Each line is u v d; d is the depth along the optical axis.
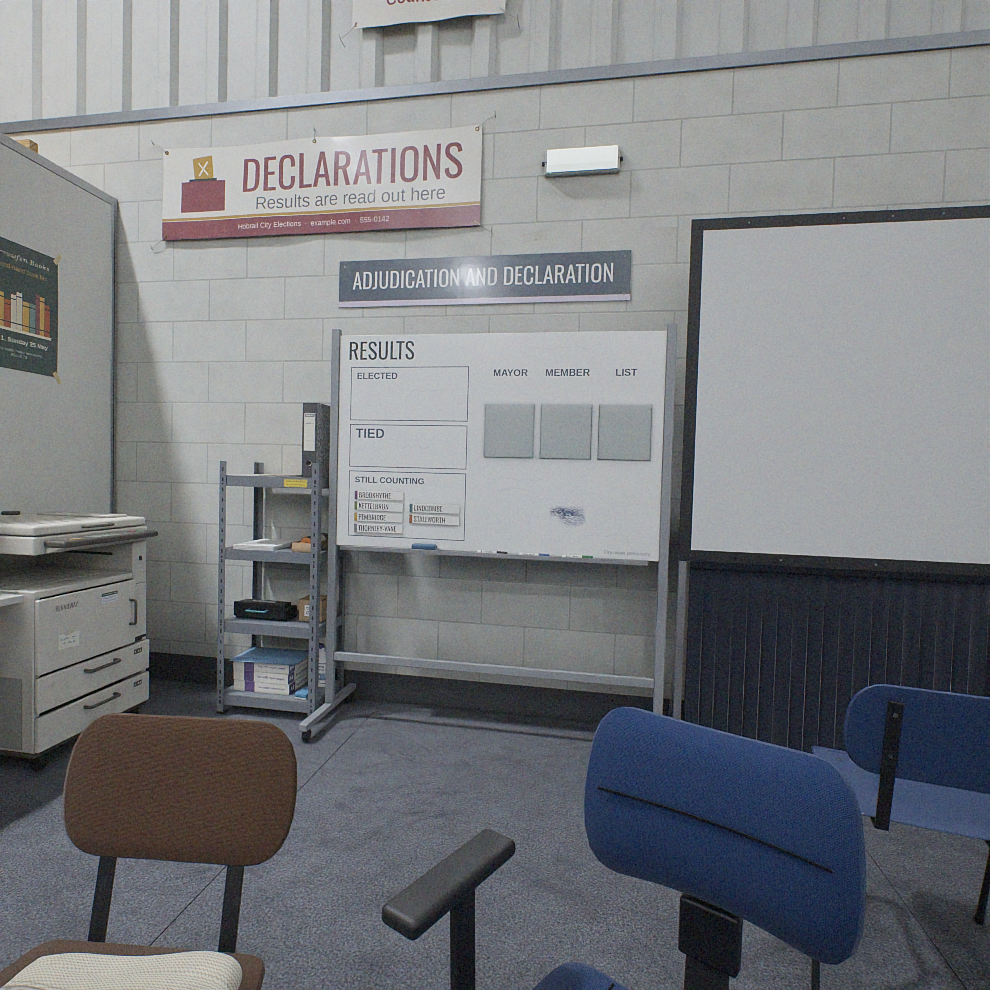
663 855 0.936
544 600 3.084
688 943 0.947
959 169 2.690
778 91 2.817
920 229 2.428
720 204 2.877
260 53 3.290
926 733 1.321
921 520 2.457
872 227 2.460
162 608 3.492
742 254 2.553
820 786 0.816
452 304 3.123
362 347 2.891
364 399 2.897
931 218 2.421
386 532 2.890
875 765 1.377
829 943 0.801
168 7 3.384
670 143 2.911
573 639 3.063
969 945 1.631
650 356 2.649
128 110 3.474
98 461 3.403
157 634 3.503
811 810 0.815
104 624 2.663
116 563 2.860
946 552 2.443
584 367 2.703
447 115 3.106
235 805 1.017
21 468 2.951
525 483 2.766
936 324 2.427
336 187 3.206
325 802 2.246
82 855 1.904
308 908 1.701
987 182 2.672
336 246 3.236
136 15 3.460
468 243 3.105
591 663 3.050
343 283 3.228
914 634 2.480
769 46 2.855
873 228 2.459
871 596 2.504
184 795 1.025
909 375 2.450
